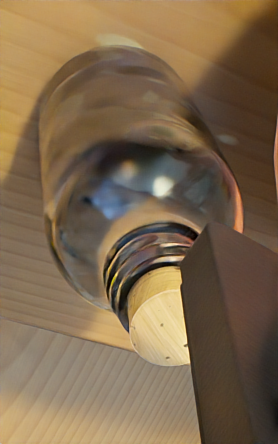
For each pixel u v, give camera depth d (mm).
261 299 78
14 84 221
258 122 231
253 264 85
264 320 74
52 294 257
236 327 70
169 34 217
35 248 248
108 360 528
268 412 60
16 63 218
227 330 69
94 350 524
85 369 531
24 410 546
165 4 213
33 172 235
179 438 567
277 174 185
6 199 239
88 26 214
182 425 561
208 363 70
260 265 86
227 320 70
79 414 550
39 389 537
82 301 259
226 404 63
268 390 63
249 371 64
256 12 215
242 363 65
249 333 70
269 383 64
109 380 537
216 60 221
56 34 215
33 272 252
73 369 530
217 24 216
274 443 57
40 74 220
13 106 224
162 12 214
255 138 234
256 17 216
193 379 75
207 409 66
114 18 214
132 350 272
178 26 216
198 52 220
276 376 66
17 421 550
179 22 215
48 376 532
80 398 543
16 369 528
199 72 223
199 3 213
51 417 550
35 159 233
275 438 58
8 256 249
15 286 254
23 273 252
